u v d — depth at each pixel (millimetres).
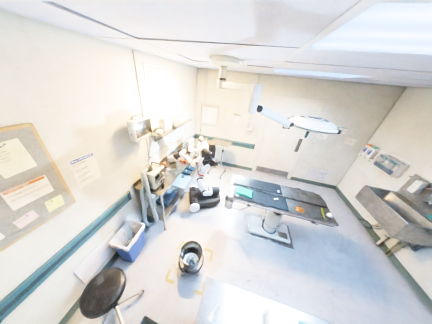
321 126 1411
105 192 1554
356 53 876
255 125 3562
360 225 2793
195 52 1398
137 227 1975
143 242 2047
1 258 900
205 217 2628
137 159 1948
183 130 3263
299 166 3756
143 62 1703
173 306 1574
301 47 844
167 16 638
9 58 778
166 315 1511
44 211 1053
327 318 1603
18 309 1033
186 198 2998
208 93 3500
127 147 1729
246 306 984
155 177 1864
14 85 812
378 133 2899
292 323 863
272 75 2993
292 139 3486
